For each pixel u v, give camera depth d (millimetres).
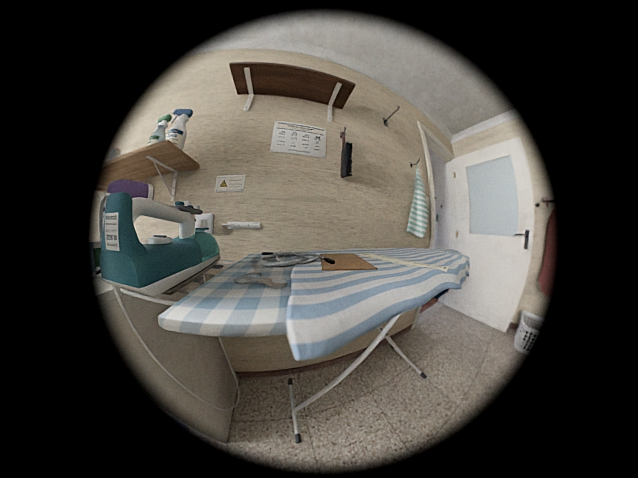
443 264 252
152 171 218
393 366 560
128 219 50
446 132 862
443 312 997
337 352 637
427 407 228
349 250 490
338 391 440
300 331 86
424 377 402
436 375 390
